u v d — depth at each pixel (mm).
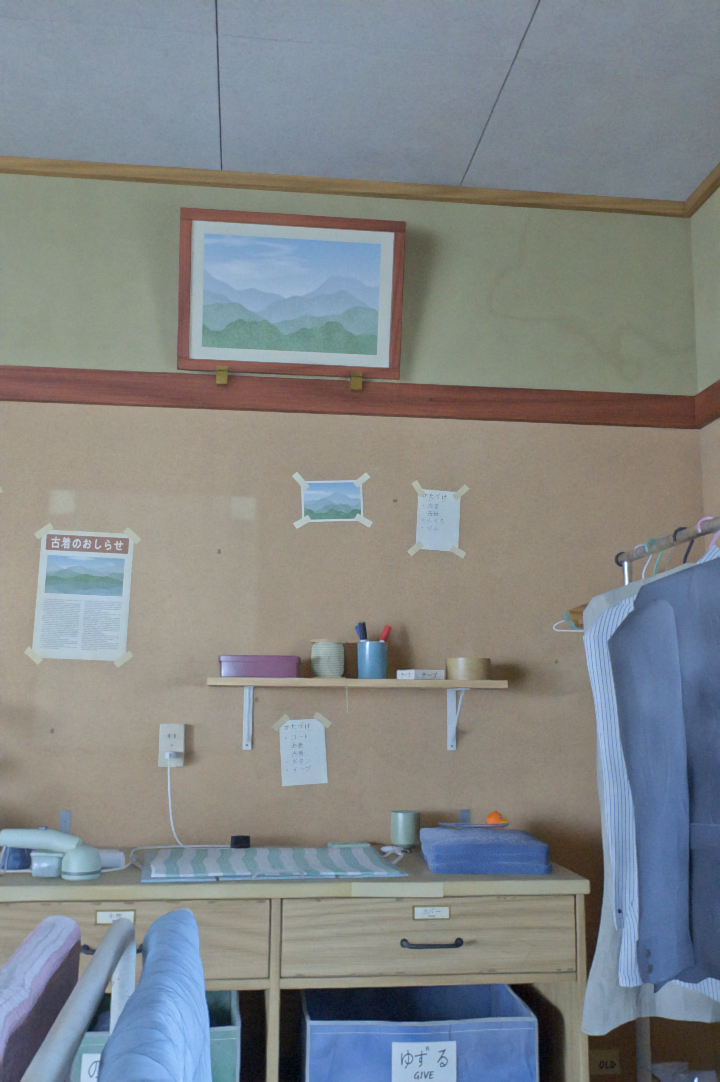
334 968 1822
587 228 2674
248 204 2576
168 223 2544
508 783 2426
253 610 2420
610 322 2640
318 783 2374
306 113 2309
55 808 2300
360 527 2481
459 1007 2221
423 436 2535
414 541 2491
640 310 2655
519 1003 1996
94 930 1786
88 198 2530
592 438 2586
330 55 2102
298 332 2488
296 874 1874
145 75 2174
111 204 2534
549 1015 2033
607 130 2366
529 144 2428
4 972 648
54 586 2373
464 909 1864
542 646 2487
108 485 2426
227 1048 1800
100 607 2378
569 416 2564
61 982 759
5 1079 575
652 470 2591
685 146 2431
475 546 2507
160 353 2490
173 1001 600
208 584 2417
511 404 2551
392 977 1836
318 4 1949
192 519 2436
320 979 1821
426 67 2139
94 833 2302
